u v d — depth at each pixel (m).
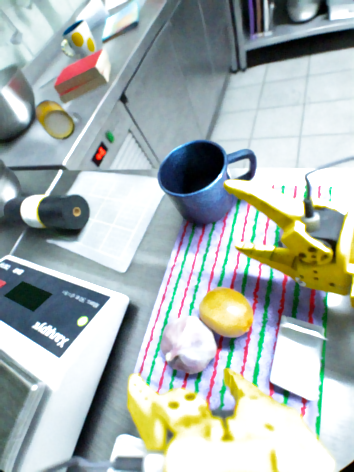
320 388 0.190
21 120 0.713
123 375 0.262
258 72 1.758
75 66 0.709
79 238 0.396
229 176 0.253
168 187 0.280
